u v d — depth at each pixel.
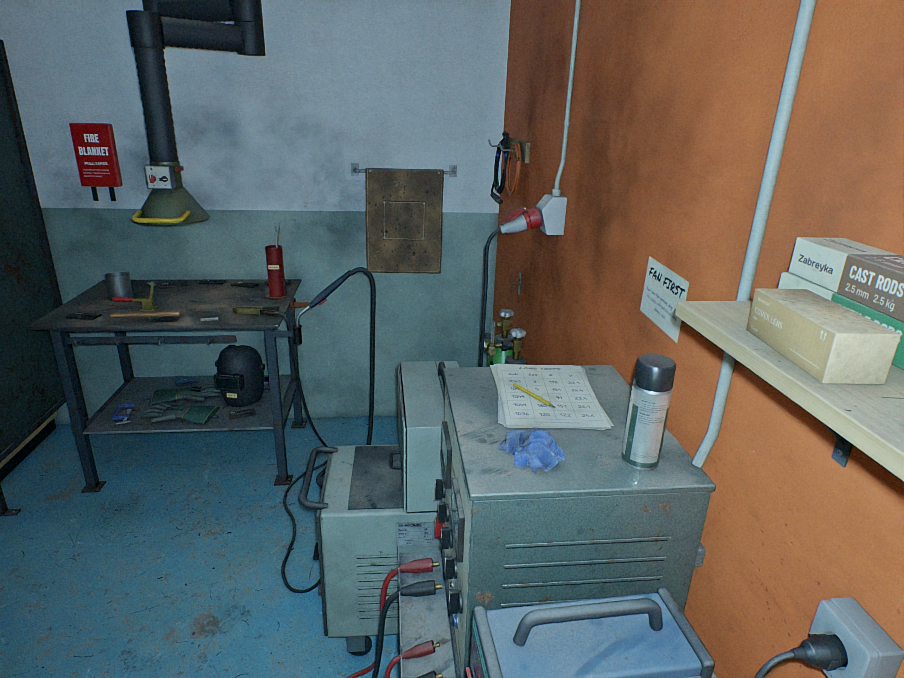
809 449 0.820
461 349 3.382
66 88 2.698
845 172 0.750
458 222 3.109
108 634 2.017
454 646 1.323
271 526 2.553
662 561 1.063
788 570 0.866
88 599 2.155
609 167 1.548
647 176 1.322
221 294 2.835
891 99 0.680
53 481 2.807
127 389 3.042
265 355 3.274
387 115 2.879
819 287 0.679
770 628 0.909
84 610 2.108
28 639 1.990
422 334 3.323
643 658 0.820
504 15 2.770
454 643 1.312
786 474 0.868
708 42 1.066
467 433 1.143
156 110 2.174
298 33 2.711
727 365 0.986
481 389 1.324
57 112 2.730
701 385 1.103
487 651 0.817
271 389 2.660
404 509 1.667
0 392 2.582
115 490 2.756
